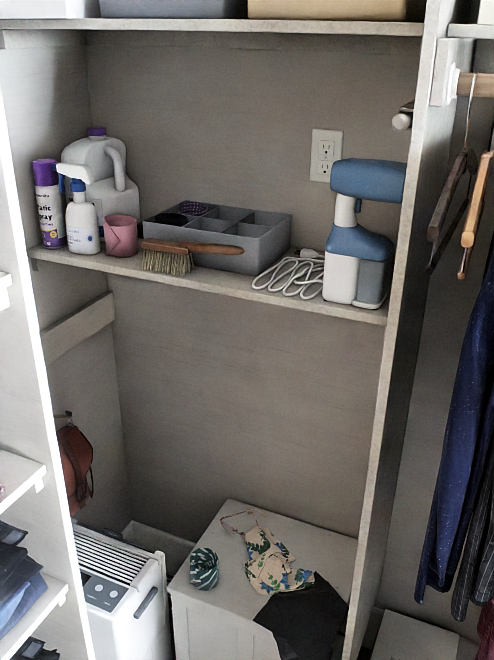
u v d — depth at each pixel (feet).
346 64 4.074
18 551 3.557
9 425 3.451
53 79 4.575
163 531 6.974
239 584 5.236
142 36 4.514
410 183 2.988
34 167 4.415
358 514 5.677
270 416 5.616
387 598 5.978
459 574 3.249
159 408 6.163
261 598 5.110
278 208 4.718
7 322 3.088
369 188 3.442
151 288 5.559
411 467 5.216
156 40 4.483
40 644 4.161
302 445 5.605
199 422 6.016
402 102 4.031
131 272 4.332
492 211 4.086
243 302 5.214
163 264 4.249
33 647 4.153
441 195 2.623
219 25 3.347
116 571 5.178
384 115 4.113
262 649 5.086
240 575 5.323
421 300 4.208
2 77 4.128
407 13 3.066
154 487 6.711
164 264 4.319
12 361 3.201
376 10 3.037
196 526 6.698
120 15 3.603
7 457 3.509
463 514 3.036
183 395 5.952
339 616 4.893
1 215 2.796
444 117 3.459
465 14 3.468
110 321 5.816
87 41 4.715
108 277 5.715
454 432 2.770
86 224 4.455
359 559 4.175
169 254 4.228
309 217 4.645
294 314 5.057
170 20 3.448
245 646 5.138
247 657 5.194
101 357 5.904
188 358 5.728
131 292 5.676
